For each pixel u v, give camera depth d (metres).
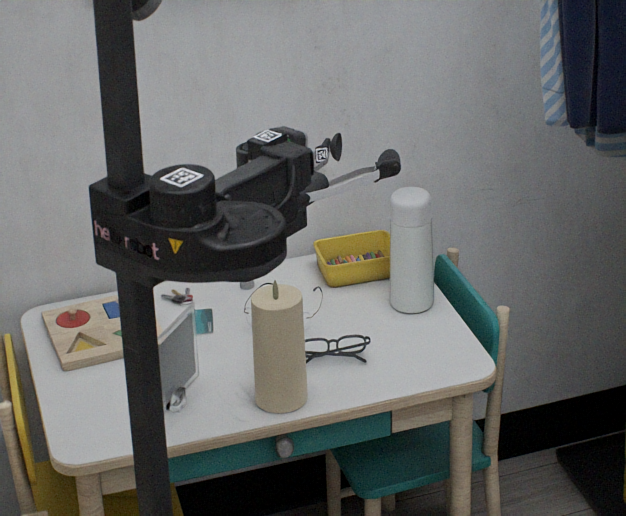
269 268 1.902
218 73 2.888
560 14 2.576
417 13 2.965
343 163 3.030
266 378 2.534
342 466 2.855
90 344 2.772
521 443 3.393
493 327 2.741
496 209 3.169
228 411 2.565
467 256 3.187
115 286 2.976
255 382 2.564
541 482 3.303
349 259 2.982
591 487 3.268
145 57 2.834
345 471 2.839
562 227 3.232
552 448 3.415
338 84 2.968
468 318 2.850
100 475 2.520
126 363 2.030
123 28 1.856
